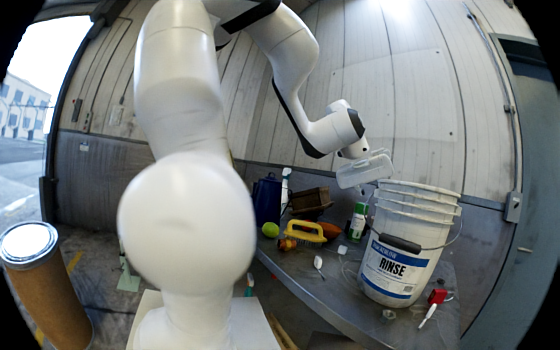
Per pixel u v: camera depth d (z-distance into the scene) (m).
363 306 0.247
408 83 0.653
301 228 0.744
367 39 0.855
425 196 0.225
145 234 0.060
